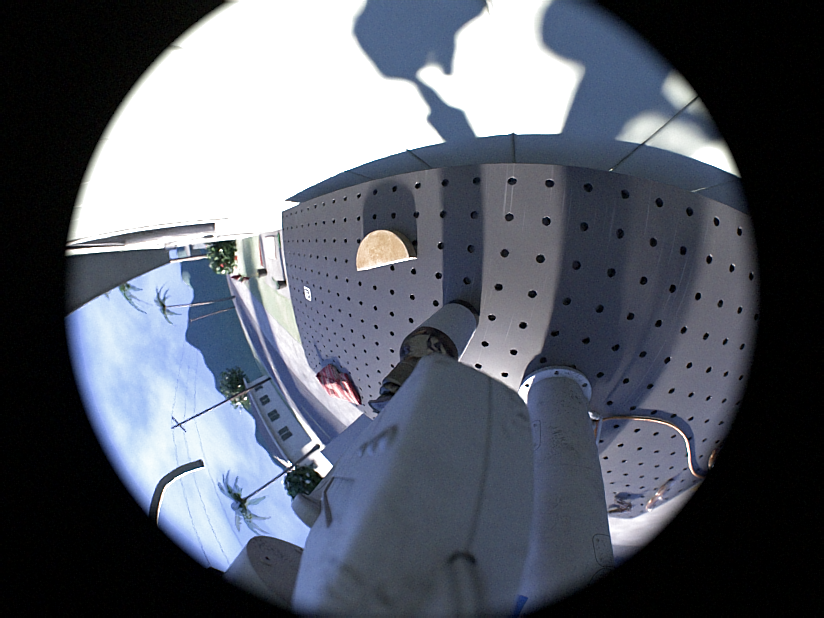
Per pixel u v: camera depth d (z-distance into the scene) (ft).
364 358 1.615
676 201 0.253
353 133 0.683
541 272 0.674
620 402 0.519
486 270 0.814
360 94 0.416
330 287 1.615
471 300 0.896
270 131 0.527
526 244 0.681
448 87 0.381
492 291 0.823
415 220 0.949
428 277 1.002
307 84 0.323
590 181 0.456
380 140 0.771
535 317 0.732
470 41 0.197
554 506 0.214
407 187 0.917
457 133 0.671
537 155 0.715
